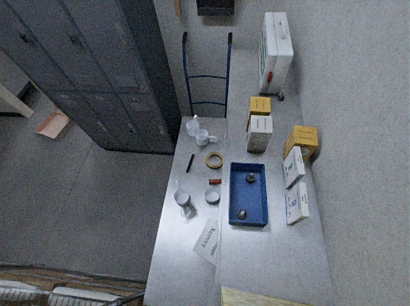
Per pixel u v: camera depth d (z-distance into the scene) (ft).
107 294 3.484
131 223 6.367
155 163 7.422
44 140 8.241
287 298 1.509
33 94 9.704
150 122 5.723
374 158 1.192
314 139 1.777
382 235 1.095
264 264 1.628
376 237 1.136
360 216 1.278
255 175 2.014
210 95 6.560
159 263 3.168
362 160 1.295
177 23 4.667
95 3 3.104
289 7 3.277
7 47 3.999
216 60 5.406
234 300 0.999
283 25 2.210
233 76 2.789
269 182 1.979
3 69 8.176
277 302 1.246
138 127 6.016
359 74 1.383
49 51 3.974
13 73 8.562
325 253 1.645
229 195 1.754
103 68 4.201
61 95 5.103
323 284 1.541
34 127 8.629
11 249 6.161
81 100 5.196
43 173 7.457
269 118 1.924
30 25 3.537
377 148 1.174
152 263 3.173
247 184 1.971
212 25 4.621
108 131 6.405
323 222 1.733
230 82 2.656
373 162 1.198
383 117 1.144
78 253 6.004
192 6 4.321
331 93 1.745
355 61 1.437
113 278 5.628
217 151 4.150
